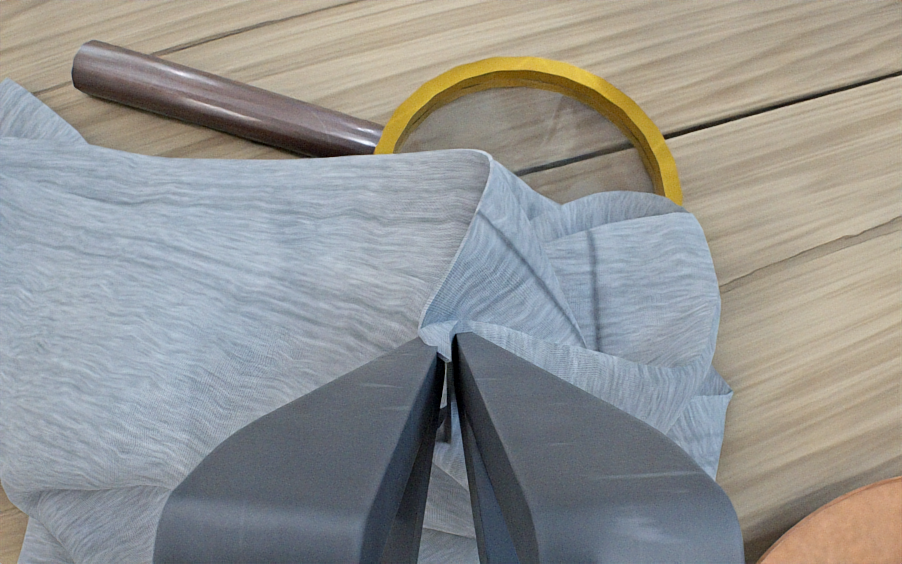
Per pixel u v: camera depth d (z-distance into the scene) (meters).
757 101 0.246
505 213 0.157
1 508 0.185
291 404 0.098
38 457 0.162
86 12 0.245
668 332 0.181
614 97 0.228
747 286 0.222
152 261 0.185
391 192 0.194
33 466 0.162
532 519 0.072
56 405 0.164
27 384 0.170
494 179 0.161
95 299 0.178
